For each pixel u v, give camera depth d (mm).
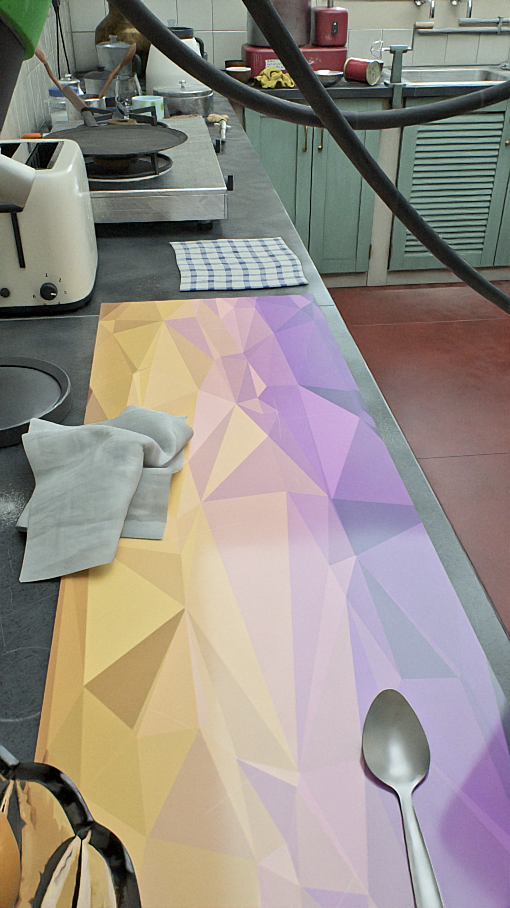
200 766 481
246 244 1351
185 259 1283
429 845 439
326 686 533
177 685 534
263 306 1111
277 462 769
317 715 513
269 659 554
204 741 496
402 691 530
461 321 3112
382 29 3378
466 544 1935
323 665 549
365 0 3311
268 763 483
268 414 849
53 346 1005
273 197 1621
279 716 513
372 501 714
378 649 562
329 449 789
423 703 521
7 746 497
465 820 451
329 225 3254
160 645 565
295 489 730
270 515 696
